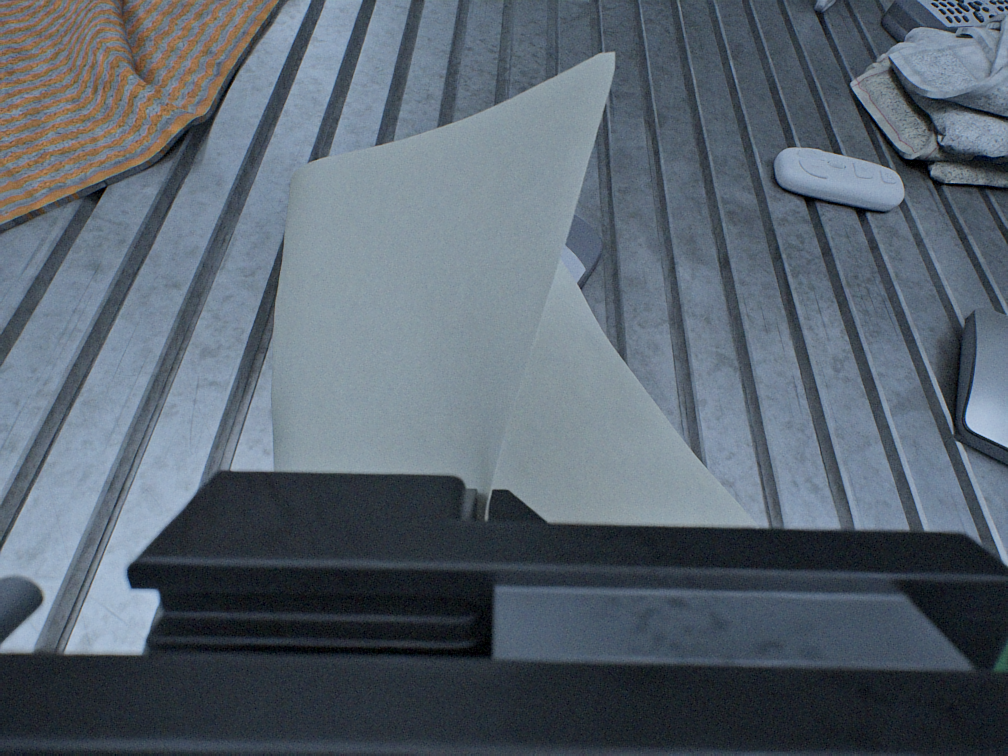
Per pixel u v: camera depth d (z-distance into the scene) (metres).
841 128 0.414
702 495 0.242
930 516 0.262
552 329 0.255
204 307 0.266
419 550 0.052
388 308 0.155
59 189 0.284
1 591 0.052
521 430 0.229
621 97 0.397
